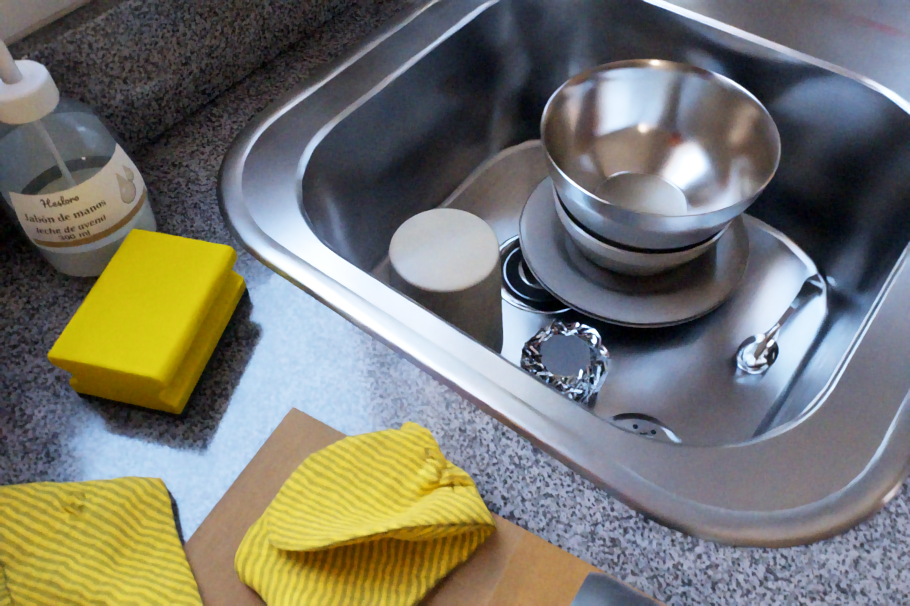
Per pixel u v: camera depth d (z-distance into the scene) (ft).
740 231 2.261
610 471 1.323
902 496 1.304
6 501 1.235
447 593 1.206
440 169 2.361
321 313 1.549
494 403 1.405
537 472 1.338
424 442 1.302
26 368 1.482
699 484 1.313
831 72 1.988
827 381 1.442
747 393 2.027
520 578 1.218
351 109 1.921
